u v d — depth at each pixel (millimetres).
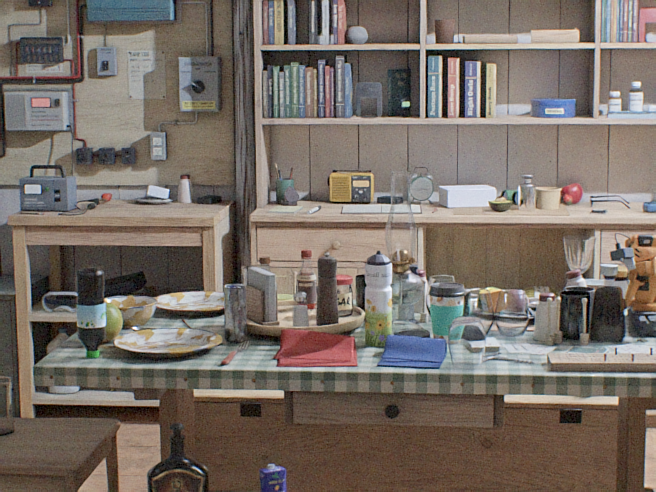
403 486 3982
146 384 3088
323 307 3342
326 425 3976
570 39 5183
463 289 3288
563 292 3348
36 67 5576
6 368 5344
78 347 3285
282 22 5282
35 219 5177
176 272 5673
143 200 5461
